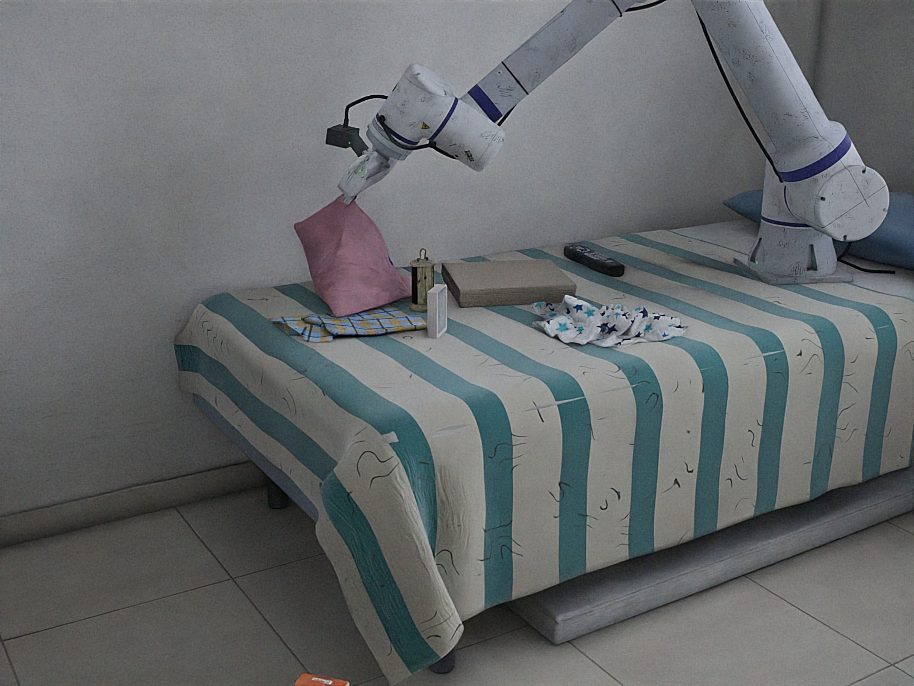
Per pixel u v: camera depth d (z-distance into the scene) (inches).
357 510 67.36
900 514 99.75
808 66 128.43
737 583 88.92
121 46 88.04
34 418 92.53
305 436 76.17
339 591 87.62
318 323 84.36
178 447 100.12
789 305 92.00
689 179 123.50
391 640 69.41
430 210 107.15
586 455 75.61
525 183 112.09
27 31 84.10
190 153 93.36
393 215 105.18
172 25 89.68
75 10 85.49
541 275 94.48
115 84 88.61
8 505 93.36
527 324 86.77
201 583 88.60
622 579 84.94
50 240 89.29
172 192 93.47
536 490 73.99
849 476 91.75
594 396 75.16
